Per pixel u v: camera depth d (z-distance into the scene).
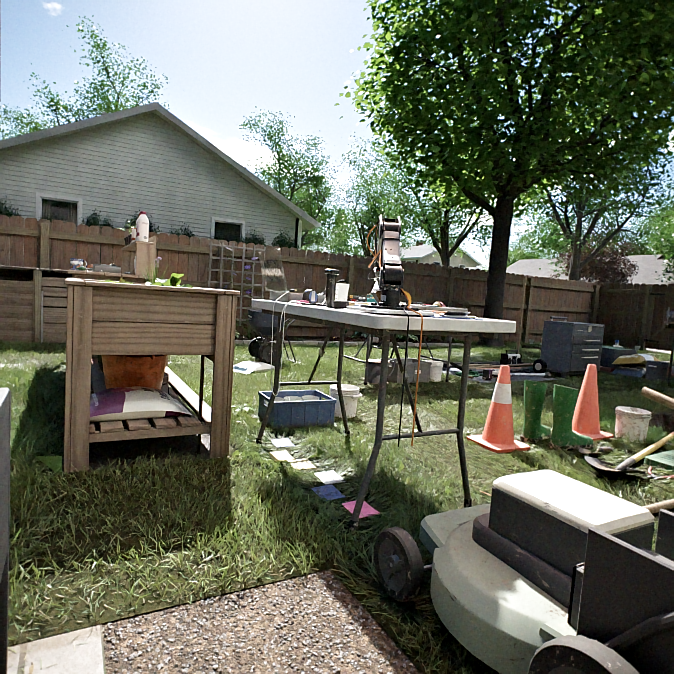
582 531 1.006
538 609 0.991
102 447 2.320
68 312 1.915
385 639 1.146
